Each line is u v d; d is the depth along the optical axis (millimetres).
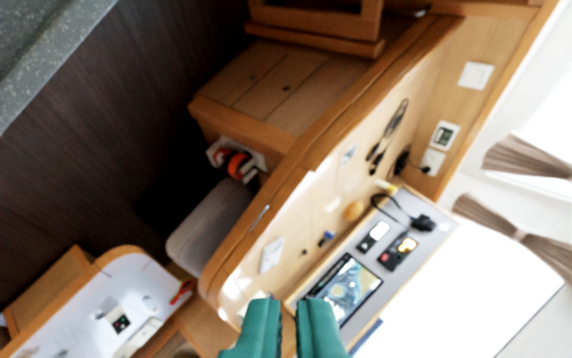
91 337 1273
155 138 1323
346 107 908
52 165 1105
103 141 1177
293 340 1471
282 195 910
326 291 1379
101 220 1396
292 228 1049
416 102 1105
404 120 1134
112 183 1316
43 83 214
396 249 1376
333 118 906
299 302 93
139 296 1323
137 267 1197
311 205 1037
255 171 1166
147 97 1187
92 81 1026
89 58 980
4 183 1036
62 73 956
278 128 994
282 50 1188
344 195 1196
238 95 1155
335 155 926
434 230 1392
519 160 1224
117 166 1283
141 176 1395
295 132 963
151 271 1272
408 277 1353
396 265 1356
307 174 882
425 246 1379
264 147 1003
